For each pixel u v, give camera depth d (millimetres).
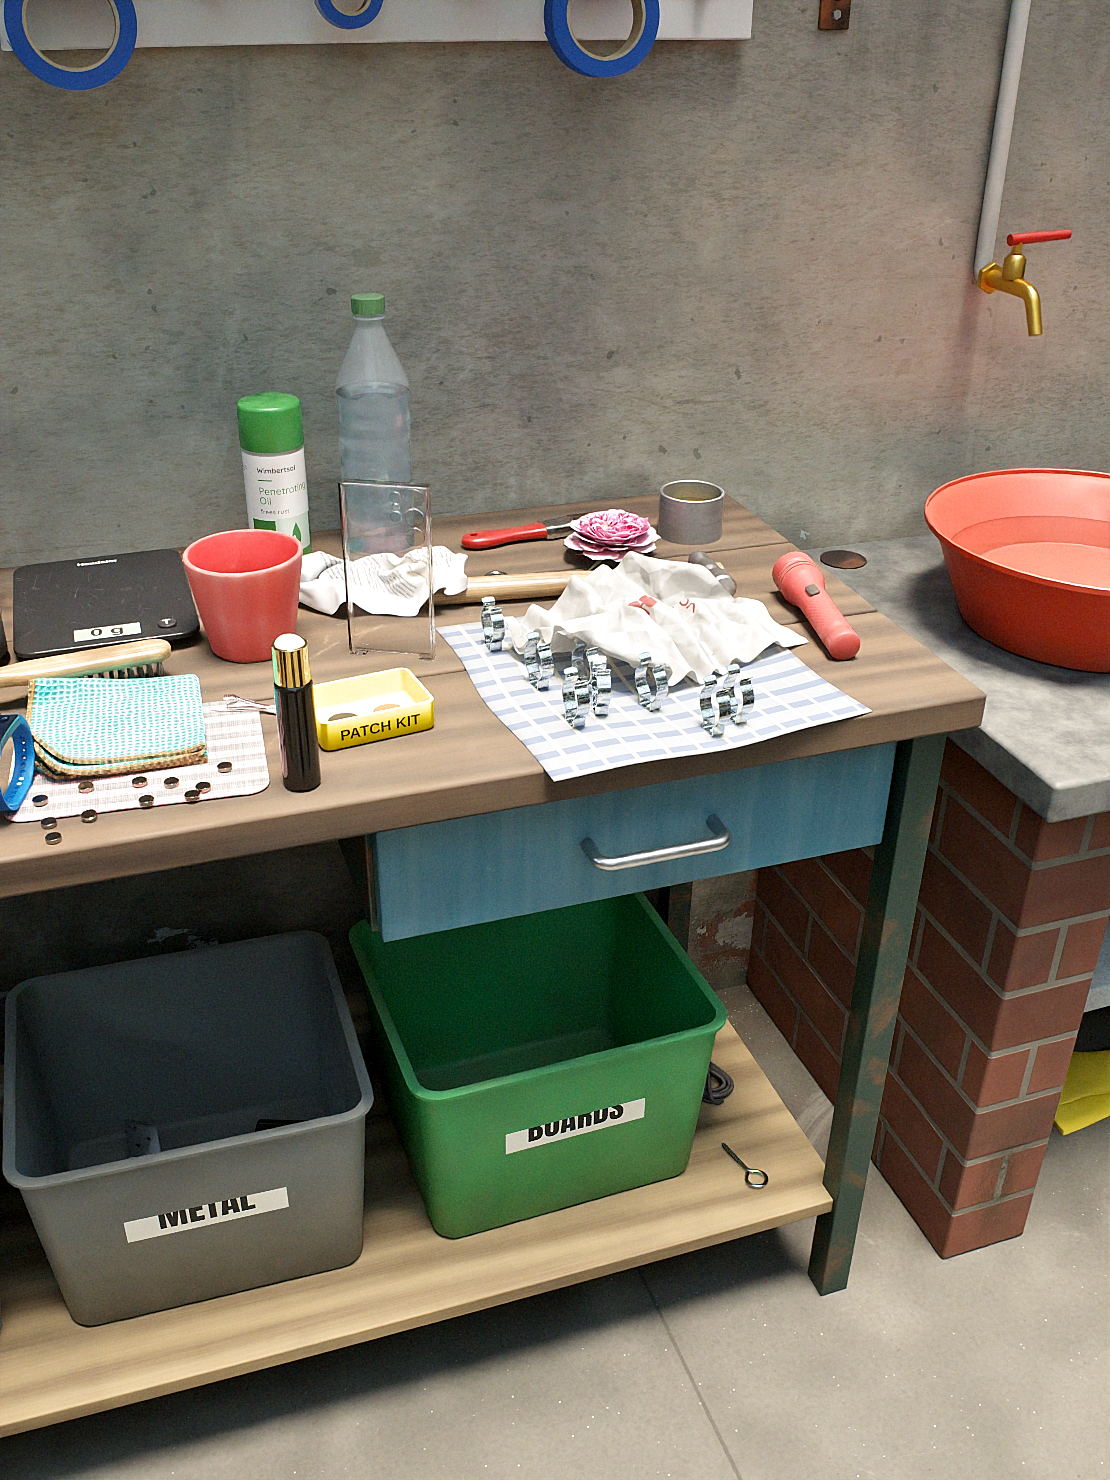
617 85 1440
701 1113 1695
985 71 1563
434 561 1367
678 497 1579
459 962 1695
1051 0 1547
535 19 1365
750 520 1606
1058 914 1448
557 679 1253
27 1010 1525
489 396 1560
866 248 1622
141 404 1439
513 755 1137
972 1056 1562
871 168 1576
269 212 1390
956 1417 1512
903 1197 1768
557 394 1585
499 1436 1490
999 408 1792
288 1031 1655
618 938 1744
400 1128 1614
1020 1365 1569
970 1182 1634
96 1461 1456
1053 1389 1541
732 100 1487
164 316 1405
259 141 1354
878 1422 1507
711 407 1657
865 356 1691
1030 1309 1635
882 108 1545
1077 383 1814
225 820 1049
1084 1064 1980
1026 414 1811
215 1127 1660
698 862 1266
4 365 1377
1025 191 1653
